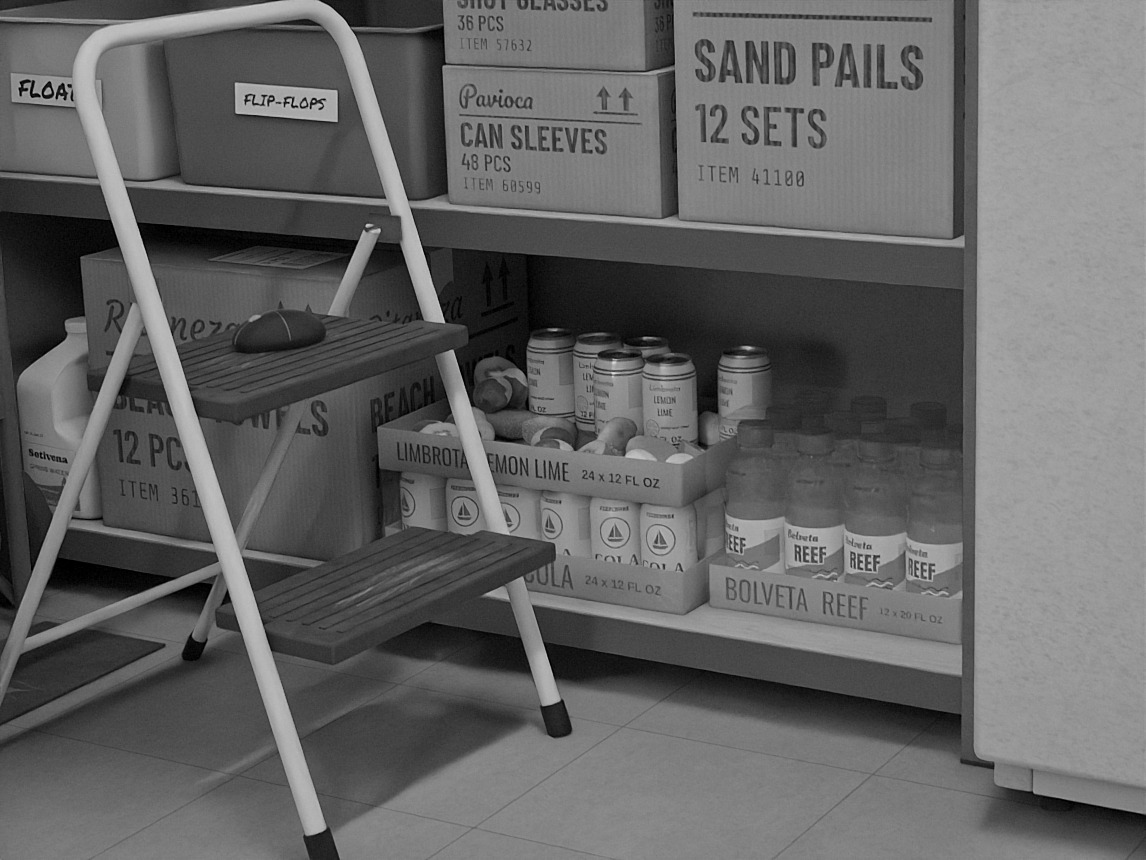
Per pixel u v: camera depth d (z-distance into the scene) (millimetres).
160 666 3034
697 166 2677
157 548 3193
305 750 2758
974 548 2587
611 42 2695
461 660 3017
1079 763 2398
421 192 2883
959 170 2539
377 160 2725
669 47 2722
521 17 2746
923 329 3113
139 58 3045
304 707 2885
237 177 3011
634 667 2973
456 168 2839
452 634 3109
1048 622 2379
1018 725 2422
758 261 2641
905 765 2658
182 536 3196
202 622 3022
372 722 2832
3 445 3120
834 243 2590
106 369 2560
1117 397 2288
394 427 3029
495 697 2894
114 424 3211
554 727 2766
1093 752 2387
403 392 3085
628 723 2802
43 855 2514
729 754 2705
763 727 2776
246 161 2997
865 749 2705
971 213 2499
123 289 3146
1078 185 2258
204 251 3177
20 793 2670
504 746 2749
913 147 2542
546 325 3405
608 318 3350
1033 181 2280
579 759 2706
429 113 2866
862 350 3164
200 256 3146
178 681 2982
